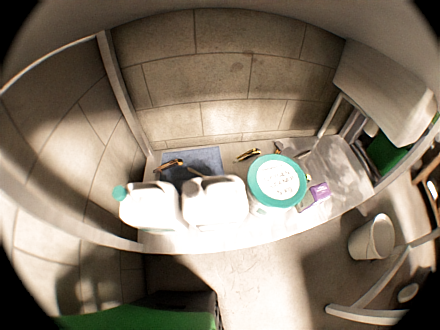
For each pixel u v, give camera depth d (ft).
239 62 1.709
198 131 2.565
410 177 2.754
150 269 1.719
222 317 1.266
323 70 1.840
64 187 0.730
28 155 0.355
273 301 1.432
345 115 2.733
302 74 1.907
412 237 1.307
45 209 0.354
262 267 1.860
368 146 2.925
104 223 1.199
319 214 1.872
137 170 2.385
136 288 1.237
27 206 0.214
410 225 1.595
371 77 0.915
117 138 1.795
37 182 0.425
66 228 0.488
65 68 0.641
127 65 1.410
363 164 2.643
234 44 1.502
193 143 2.778
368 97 1.042
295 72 1.878
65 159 0.787
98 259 0.866
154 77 1.658
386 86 0.757
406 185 2.557
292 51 1.605
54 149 0.651
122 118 1.946
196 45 1.447
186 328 0.474
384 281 0.698
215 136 2.728
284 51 1.608
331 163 2.520
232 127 2.618
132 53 1.310
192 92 1.963
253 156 2.593
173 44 1.376
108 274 0.893
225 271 1.827
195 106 2.158
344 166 2.471
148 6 0.548
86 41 0.800
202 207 1.195
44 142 0.532
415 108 0.473
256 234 1.739
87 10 0.184
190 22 1.200
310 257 1.886
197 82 1.855
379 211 2.221
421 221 1.440
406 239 1.389
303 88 2.118
